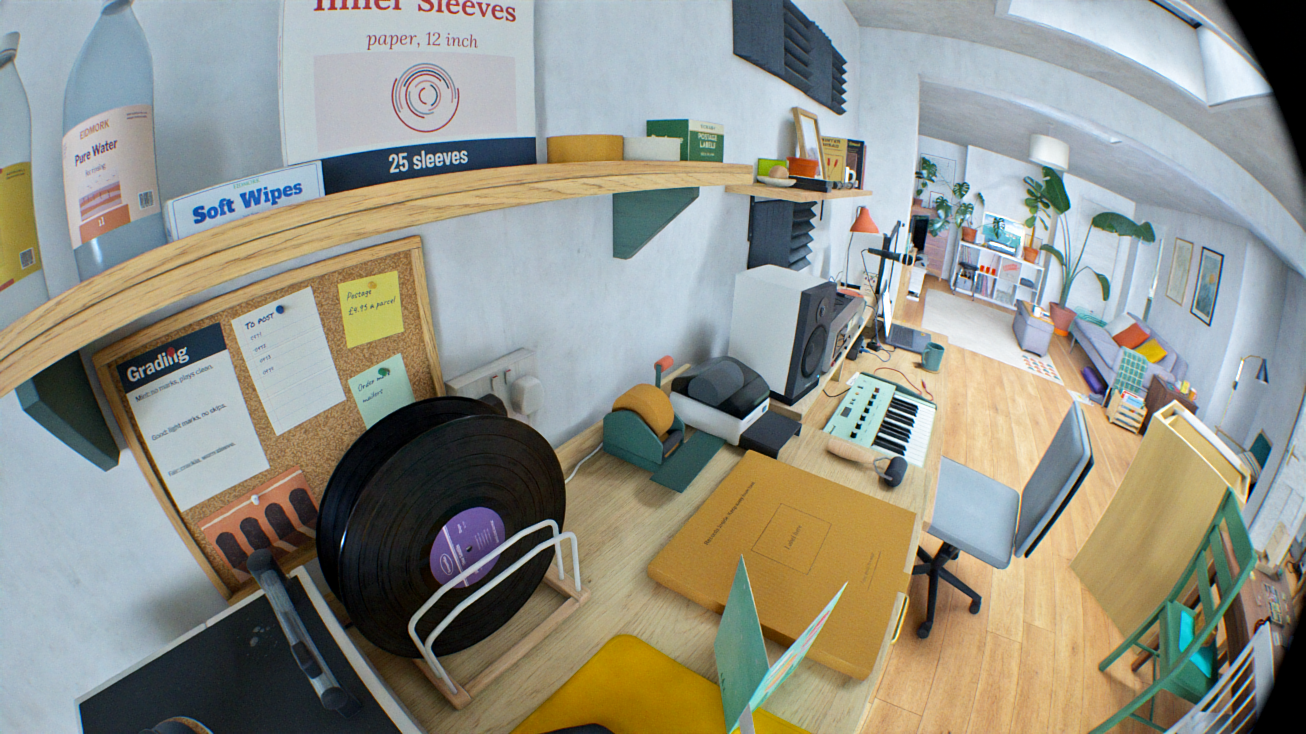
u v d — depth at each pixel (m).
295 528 0.460
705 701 0.433
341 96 0.322
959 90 2.388
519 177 0.368
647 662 0.484
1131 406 2.070
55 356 0.122
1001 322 4.333
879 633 0.458
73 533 0.222
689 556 0.604
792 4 0.988
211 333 0.333
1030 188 4.294
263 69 0.282
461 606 0.393
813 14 1.218
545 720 0.416
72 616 0.206
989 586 1.368
